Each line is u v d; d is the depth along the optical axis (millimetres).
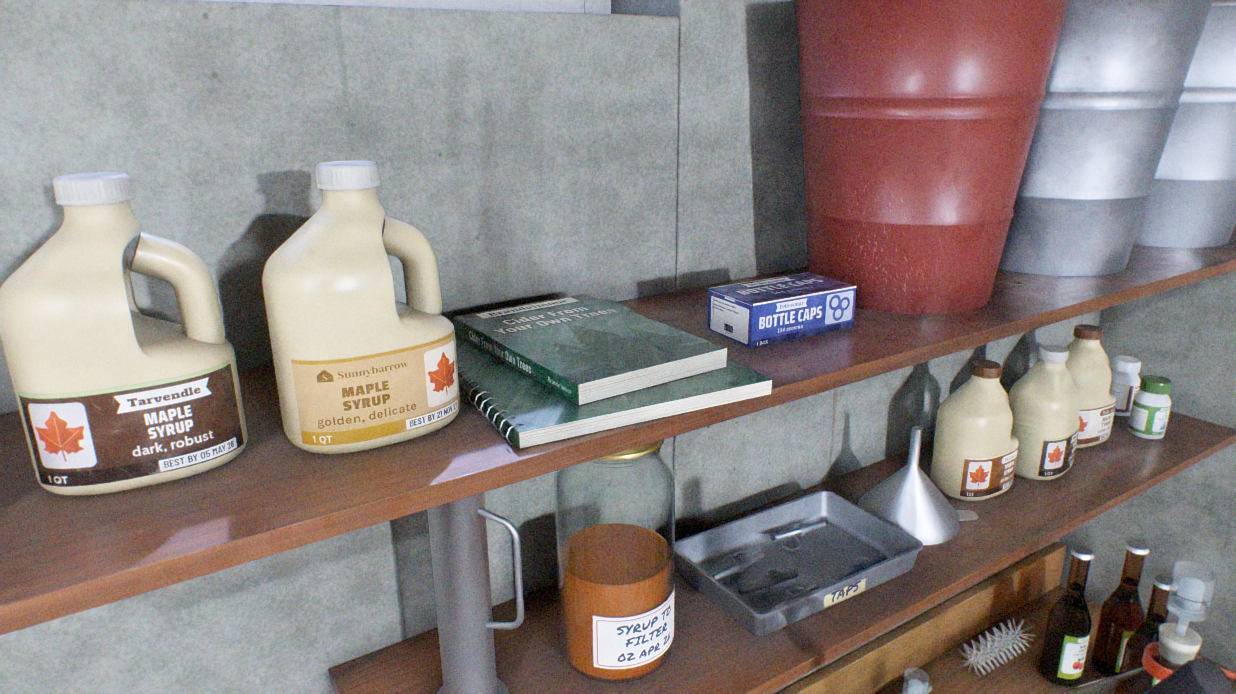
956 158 752
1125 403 1342
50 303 440
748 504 1075
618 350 631
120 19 577
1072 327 1421
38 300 440
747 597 894
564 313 730
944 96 729
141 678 702
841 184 805
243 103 633
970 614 1441
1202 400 1354
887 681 1344
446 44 706
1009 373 1346
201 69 612
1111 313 1449
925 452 1233
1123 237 951
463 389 630
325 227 502
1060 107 893
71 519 454
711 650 816
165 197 620
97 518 454
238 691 754
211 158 630
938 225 776
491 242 777
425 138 717
